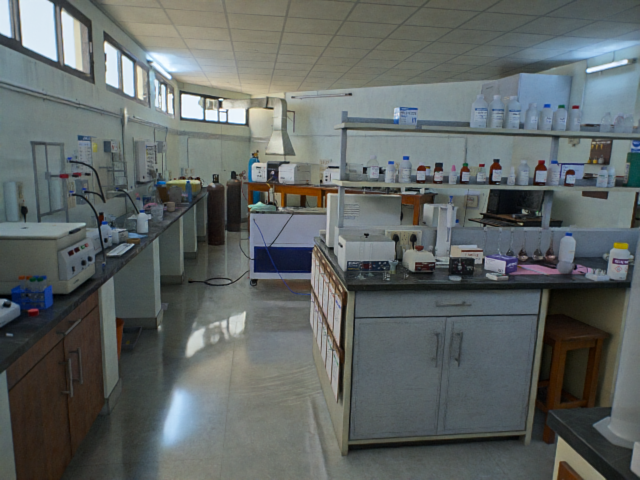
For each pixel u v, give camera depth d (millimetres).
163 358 3209
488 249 2677
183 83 7839
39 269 1968
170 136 7151
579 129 2552
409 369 2186
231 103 8493
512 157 6655
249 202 8294
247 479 2045
